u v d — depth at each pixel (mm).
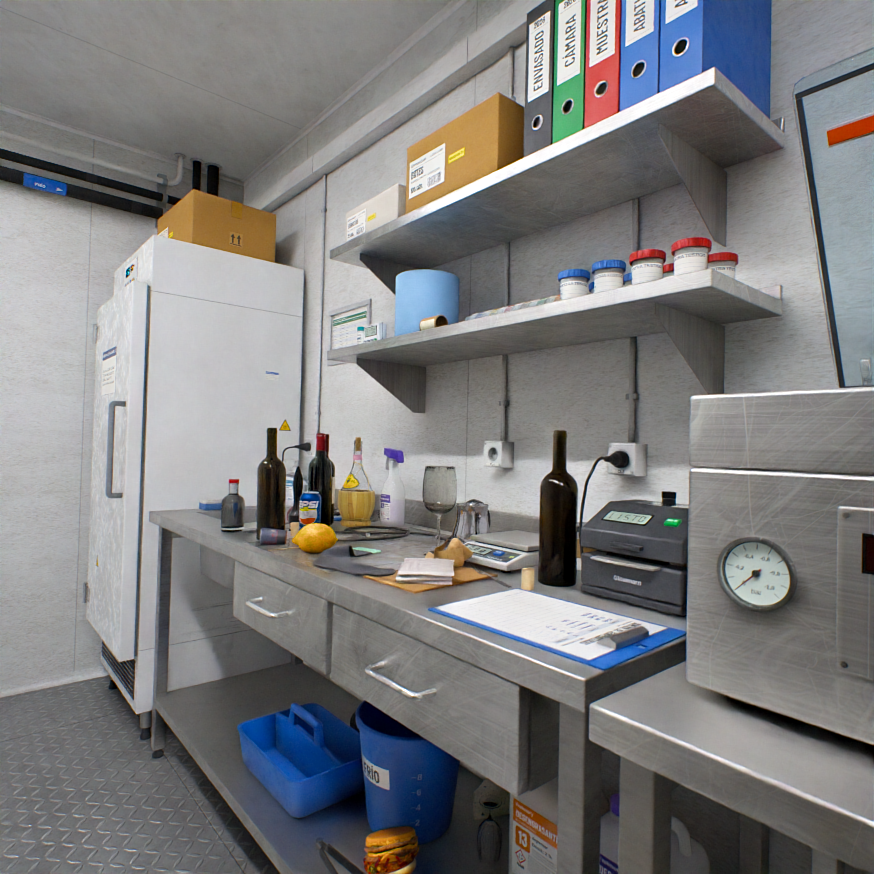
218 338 2411
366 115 2242
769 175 1178
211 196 2489
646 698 638
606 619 917
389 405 2166
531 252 1657
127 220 2948
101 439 2553
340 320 2457
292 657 2498
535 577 1220
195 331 2351
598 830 738
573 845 726
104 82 2428
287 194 2800
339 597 1113
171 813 1819
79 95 2525
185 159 3079
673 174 1258
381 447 2197
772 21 1183
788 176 1151
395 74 2207
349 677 1086
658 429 1344
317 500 1726
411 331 1653
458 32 1934
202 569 2120
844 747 542
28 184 2607
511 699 779
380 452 2201
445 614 926
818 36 1119
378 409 2220
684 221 1312
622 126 1077
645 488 1364
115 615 2241
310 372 2649
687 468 1288
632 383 1382
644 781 603
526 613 939
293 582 1260
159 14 2030
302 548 1398
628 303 1064
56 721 2386
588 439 1489
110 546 2347
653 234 1370
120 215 2927
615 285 1141
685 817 1266
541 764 795
